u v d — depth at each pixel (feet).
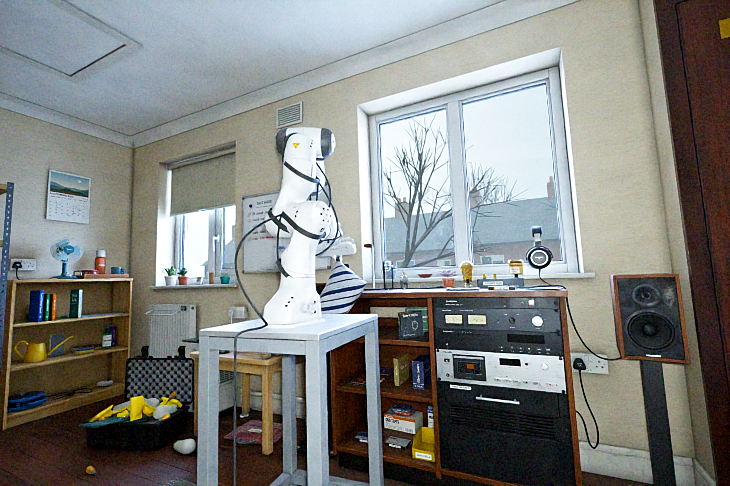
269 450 6.072
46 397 8.778
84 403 8.902
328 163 7.856
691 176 4.449
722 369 4.181
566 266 6.097
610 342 5.253
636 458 4.973
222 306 9.025
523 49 6.144
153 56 7.263
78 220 9.829
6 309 7.837
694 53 4.531
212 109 9.501
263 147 8.801
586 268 5.465
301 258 3.540
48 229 9.242
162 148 10.722
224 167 9.904
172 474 5.532
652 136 5.214
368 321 3.786
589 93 5.631
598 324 5.338
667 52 4.660
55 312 9.183
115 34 6.521
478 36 6.526
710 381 4.221
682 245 4.569
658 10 4.741
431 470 4.789
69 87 8.284
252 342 2.981
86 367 9.716
